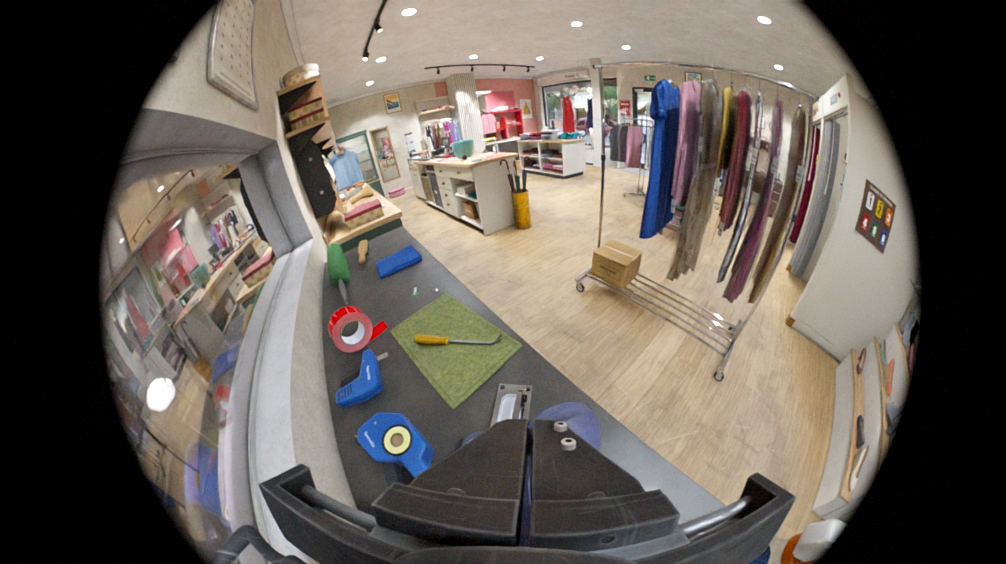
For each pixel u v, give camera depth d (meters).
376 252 0.980
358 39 1.553
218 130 0.200
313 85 0.780
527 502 0.132
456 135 5.865
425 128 5.456
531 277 2.212
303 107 0.792
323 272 0.926
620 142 3.010
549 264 2.345
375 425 0.341
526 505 0.135
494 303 1.993
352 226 1.321
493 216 2.939
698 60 2.505
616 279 1.723
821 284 0.867
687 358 1.316
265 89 0.446
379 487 0.286
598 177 4.858
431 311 0.622
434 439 0.361
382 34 1.671
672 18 1.312
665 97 0.793
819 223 1.055
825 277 0.818
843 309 0.670
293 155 0.884
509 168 2.742
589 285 2.027
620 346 1.498
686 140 0.825
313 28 0.877
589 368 1.409
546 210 3.477
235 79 0.184
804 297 1.039
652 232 1.249
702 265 2.048
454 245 2.916
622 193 3.889
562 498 0.052
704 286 1.809
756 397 0.943
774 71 1.233
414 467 0.286
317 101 0.829
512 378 0.448
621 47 2.950
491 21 2.022
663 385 1.216
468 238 3.019
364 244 0.994
